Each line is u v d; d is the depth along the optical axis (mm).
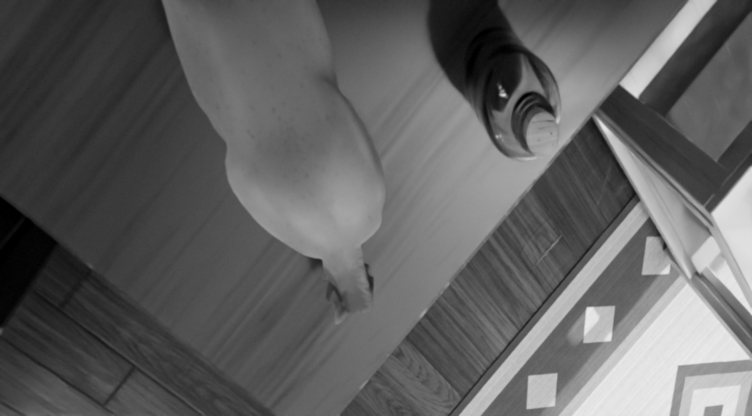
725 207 642
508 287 1242
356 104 337
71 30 284
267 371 381
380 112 343
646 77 1002
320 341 385
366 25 323
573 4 354
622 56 376
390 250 376
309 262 363
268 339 373
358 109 338
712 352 1496
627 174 1087
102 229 321
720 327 1472
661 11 373
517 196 390
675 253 1175
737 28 915
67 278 973
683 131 953
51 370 1020
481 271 1208
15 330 979
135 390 1079
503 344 1293
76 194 311
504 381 1327
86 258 324
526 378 1343
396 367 1231
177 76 305
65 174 306
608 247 1278
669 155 733
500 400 1344
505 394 1342
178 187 324
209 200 332
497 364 1303
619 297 1339
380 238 371
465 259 395
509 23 346
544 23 353
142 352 1057
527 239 1213
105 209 317
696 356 1484
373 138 347
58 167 304
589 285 1300
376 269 378
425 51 338
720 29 941
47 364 1014
